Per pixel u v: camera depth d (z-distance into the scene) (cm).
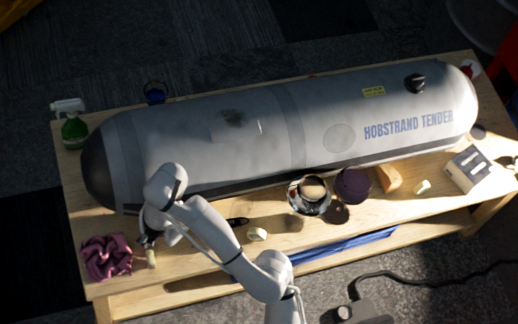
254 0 317.8
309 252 242.4
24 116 266.4
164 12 305.0
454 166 214.5
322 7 323.0
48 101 271.7
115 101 277.1
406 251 265.3
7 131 261.8
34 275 235.4
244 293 245.7
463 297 259.3
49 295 232.8
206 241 142.9
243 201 202.4
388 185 208.2
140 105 213.0
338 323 243.6
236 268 143.6
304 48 308.0
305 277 252.8
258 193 204.6
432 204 213.0
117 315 219.7
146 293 225.2
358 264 259.1
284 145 182.3
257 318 241.8
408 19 329.2
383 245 249.1
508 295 263.0
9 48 281.5
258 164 181.3
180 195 146.6
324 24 317.6
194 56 295.3
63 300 232.8
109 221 192.0
